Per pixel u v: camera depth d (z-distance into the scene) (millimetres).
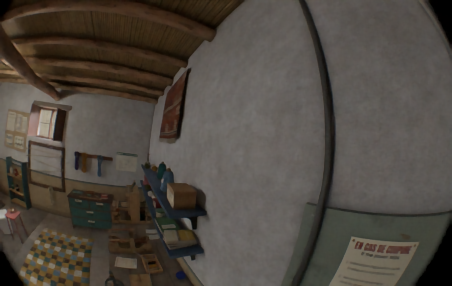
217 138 803
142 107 3106
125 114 2889
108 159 2613
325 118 332
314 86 385
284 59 487
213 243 690
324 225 278
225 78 818
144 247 1127
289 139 446
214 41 1032
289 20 463
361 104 262
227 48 849
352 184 260
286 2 469
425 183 81
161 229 898
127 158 2864
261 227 469
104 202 2141
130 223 1630
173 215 684
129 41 1174
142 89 2283
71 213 1693
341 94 311
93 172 2410
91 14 686
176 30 1089
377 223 162
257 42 621
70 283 470
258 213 496
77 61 1228
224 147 738
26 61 606
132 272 777
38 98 1601
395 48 149
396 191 153
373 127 232
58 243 990
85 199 1925
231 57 795
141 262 954
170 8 841
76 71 1567
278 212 429
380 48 192
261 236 458
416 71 106
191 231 893
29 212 1000
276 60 520
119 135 2801
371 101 237
